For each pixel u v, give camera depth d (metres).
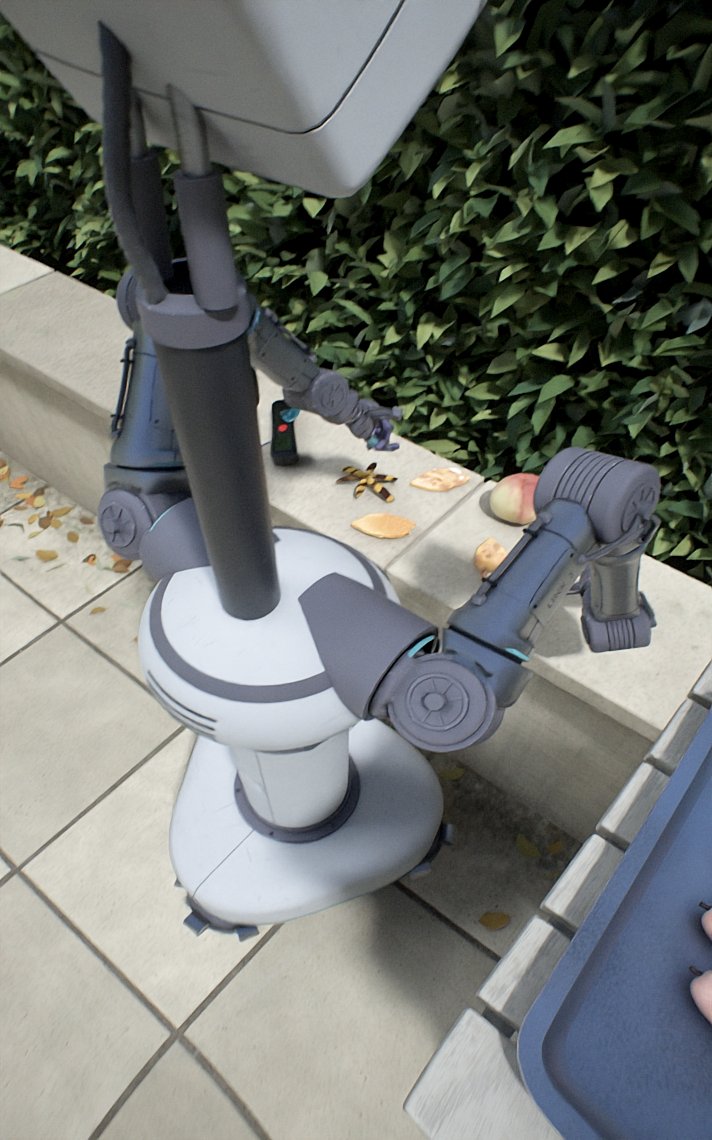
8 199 1.992
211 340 0.378
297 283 1.551
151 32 0.259
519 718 1.123
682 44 0.890
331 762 0.875
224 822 1.058
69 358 1.345
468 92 0.977
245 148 0.305
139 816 1.320
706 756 0.479
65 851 1.277
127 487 0.720
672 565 1.461
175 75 0.276
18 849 1.277
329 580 0.642
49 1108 1.050
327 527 1.067
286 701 0.605
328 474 1.142
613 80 0.844
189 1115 1.038
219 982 1.143
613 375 1.118
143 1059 1.077
